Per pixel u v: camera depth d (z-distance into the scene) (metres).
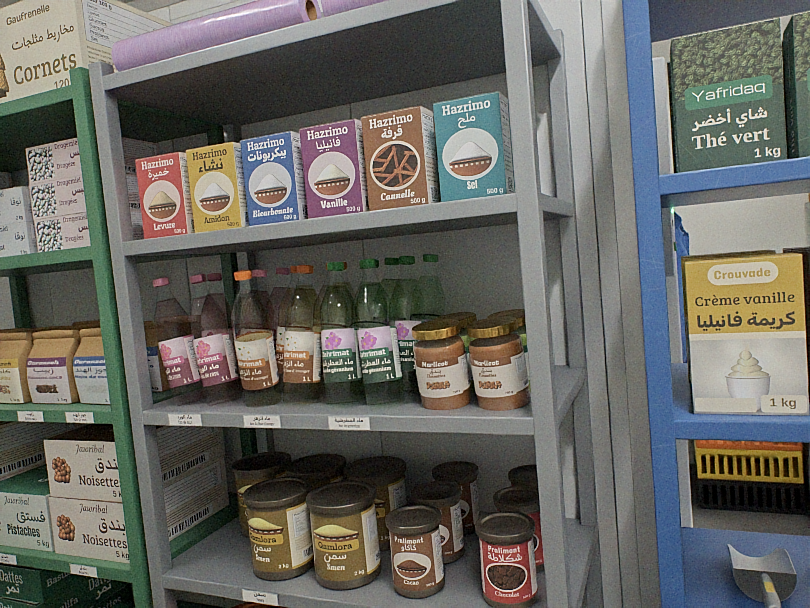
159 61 1.215
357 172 1.120
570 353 1.377
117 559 1.425
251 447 1.737
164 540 1.355
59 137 1.633
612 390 1.395
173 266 1.835
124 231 1.302
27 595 1.646
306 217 1.201
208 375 1.297
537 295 0.977
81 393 1.454
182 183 1.270
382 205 1.106
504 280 1.463
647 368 0.926
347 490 1.284
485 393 1.067
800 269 0.868
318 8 1.163
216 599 1.895
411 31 1.097
